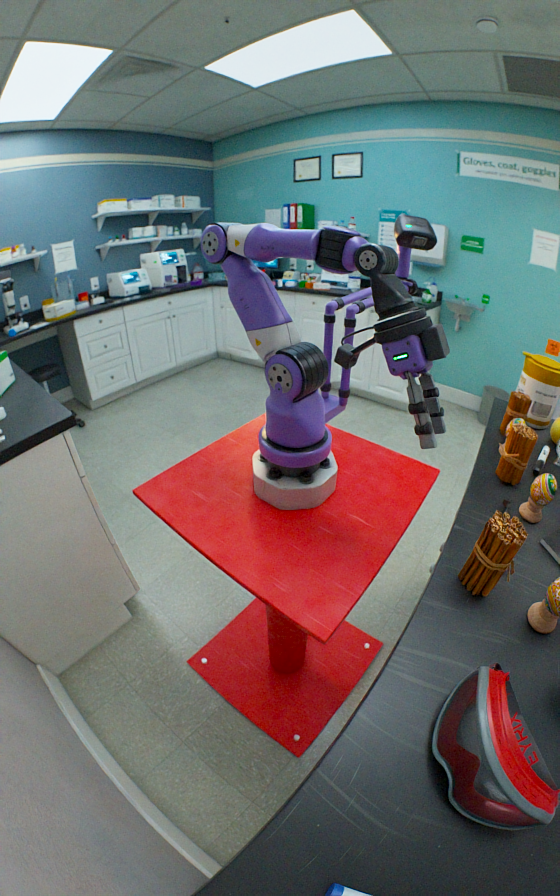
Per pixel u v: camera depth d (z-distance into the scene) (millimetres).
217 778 717
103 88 1269
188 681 1001
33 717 525
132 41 839
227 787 693
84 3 434
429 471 611
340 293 2429
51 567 838
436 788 174
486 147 1556
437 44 835
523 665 256
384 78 1360
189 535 488
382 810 166
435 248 2190
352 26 826
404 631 317
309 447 504
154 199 2691
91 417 2662
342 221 2503
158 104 1732
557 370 595
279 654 931
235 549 467
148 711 889
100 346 2535
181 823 576
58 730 591
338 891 103
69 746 565
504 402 795
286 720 883
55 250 2285
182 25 789
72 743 597
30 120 1339
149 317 2814
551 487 392
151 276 2952
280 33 937
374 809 168
